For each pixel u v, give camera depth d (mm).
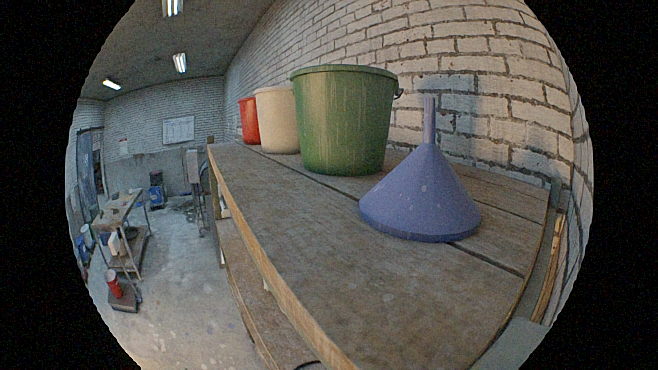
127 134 3923
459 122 593
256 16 2039
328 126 391
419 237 194
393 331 100
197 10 1443
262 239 199
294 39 1436
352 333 101
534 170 391
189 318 1618
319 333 105
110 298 1079
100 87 1862
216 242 1612
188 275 2300
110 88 2432
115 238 1329
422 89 686
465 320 95
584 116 64
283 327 518
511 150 454
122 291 1350
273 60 1829
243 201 289
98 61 776
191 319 1615
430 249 180
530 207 249
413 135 758
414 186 217
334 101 373
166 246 2823
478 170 505
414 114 738
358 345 92
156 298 1703
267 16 1945
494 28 372
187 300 1869
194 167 2742
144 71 2744
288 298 140
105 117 3232
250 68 2570
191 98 4798
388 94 398
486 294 112
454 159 631
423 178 217
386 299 127
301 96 403
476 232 201
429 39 601
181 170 5092
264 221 235
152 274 2088
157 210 4097
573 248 113
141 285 1791
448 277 140
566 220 259
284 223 232
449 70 576
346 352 88
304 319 121
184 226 3561
